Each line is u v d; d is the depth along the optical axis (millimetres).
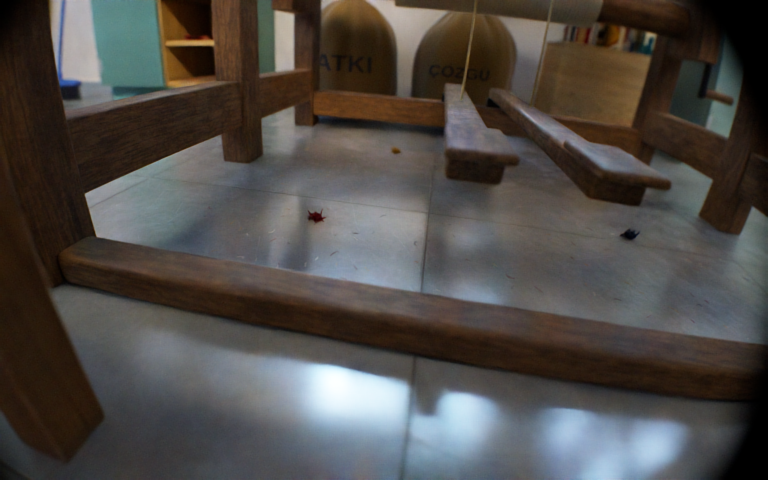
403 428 305
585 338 346
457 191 822
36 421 221
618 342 342
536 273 535
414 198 768
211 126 734
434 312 369
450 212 714
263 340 384
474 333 349
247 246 553
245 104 839
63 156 414
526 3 930
